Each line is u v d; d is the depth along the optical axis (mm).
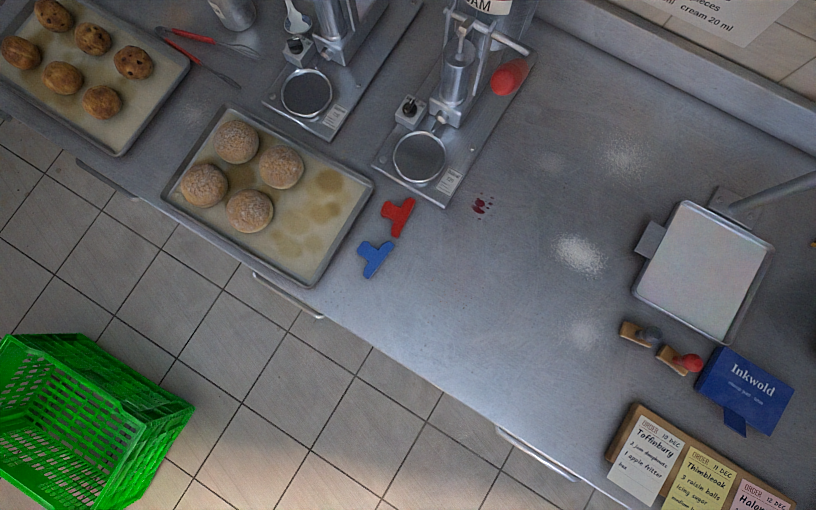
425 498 1532
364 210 787
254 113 827
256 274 897
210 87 840
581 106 805
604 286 748
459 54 633
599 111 802
